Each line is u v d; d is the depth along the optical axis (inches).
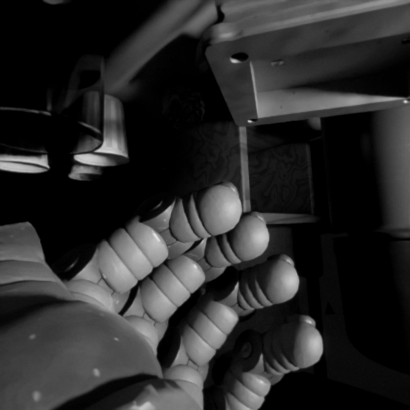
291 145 21.36
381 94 4.78
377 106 5.02
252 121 5.52
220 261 3.16
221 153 15.31
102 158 15.72
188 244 2.91
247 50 2.95
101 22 9.27
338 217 6.12
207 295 3.41
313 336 2.88
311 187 20.08
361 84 4.86
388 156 5.21
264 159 23.19
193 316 3.27
